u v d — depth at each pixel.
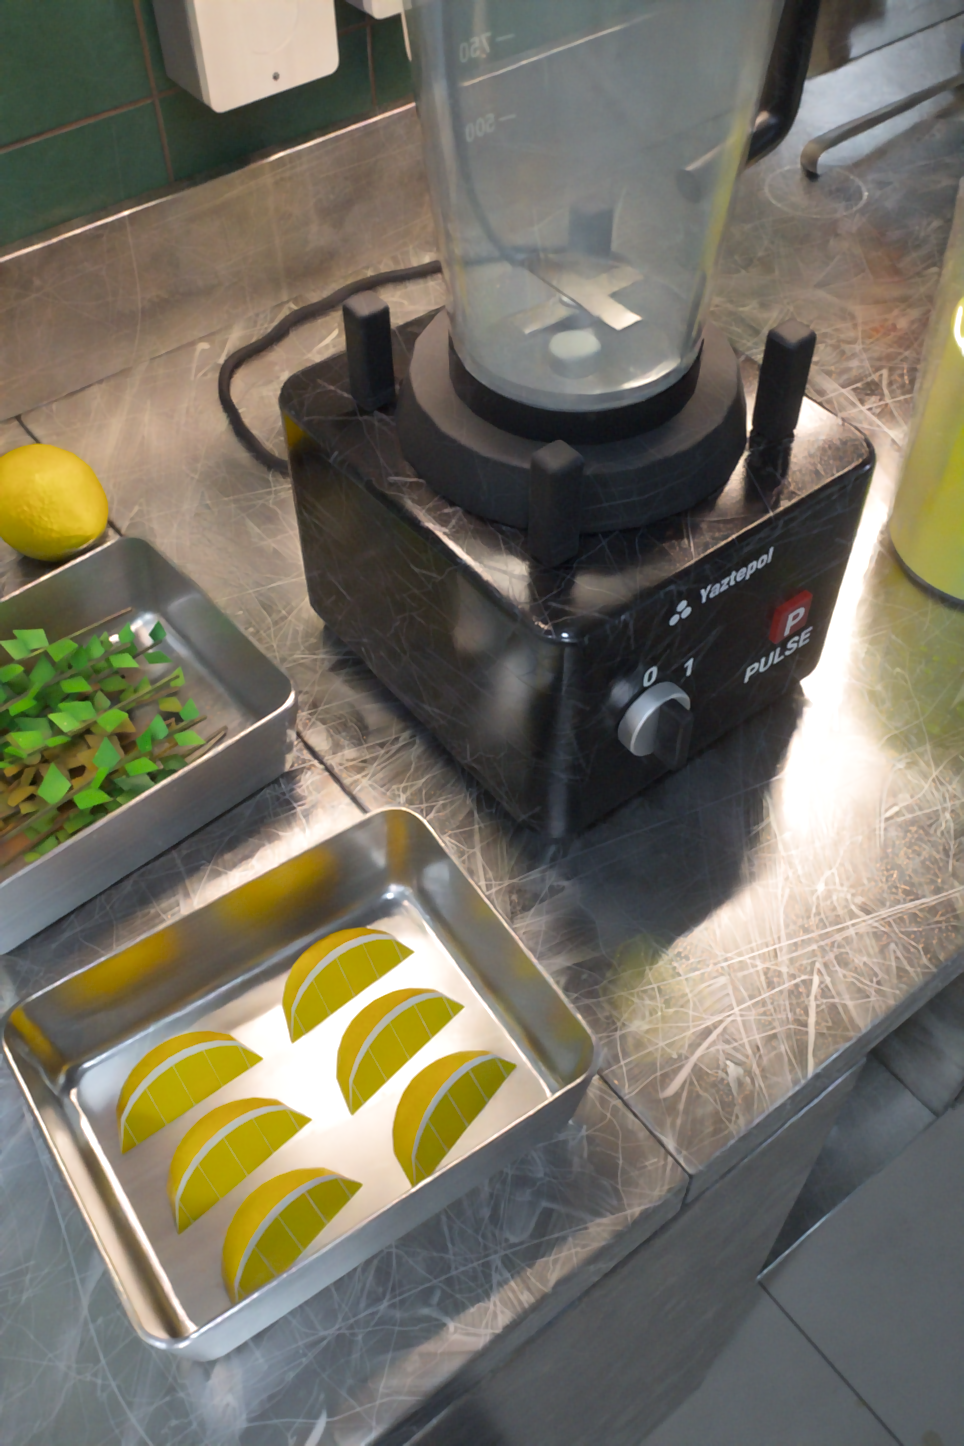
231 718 0.667
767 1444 1.272
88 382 0.840
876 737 0.661
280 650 0.700
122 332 0.833
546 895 0.605
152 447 0.804
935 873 0.611
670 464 0.528
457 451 0.535
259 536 0.755
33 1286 0.500
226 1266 0.490
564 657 0.509
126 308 0.824
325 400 0.591
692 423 0.538
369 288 0.907
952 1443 1.271
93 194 0.781
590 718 0.544
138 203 0.789
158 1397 0.476
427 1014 0.553
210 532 0.757
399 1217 0.478
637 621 0.518
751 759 0.653
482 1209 0.517
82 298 0.801
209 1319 0.489
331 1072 0.549
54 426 0.818
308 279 0.898
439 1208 0.507
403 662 0.627
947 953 0.585
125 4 0.724
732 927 0.594
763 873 0.612
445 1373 0.480
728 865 0.615
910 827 0.627
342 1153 0.527
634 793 0.623
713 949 0.587
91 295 0.803
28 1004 0.515
